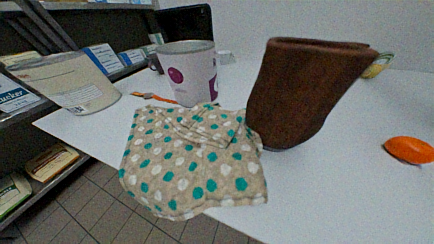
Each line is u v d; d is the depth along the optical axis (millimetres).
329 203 148
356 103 298
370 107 284
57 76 246
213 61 259
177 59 214
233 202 138
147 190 173
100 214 704
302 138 146
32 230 656
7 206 591
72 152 828
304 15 435
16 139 761
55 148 839
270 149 197
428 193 147
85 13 870
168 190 165
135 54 1082
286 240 126
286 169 183
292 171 181
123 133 263
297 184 167
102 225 664
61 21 818
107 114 323
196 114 250
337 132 232
